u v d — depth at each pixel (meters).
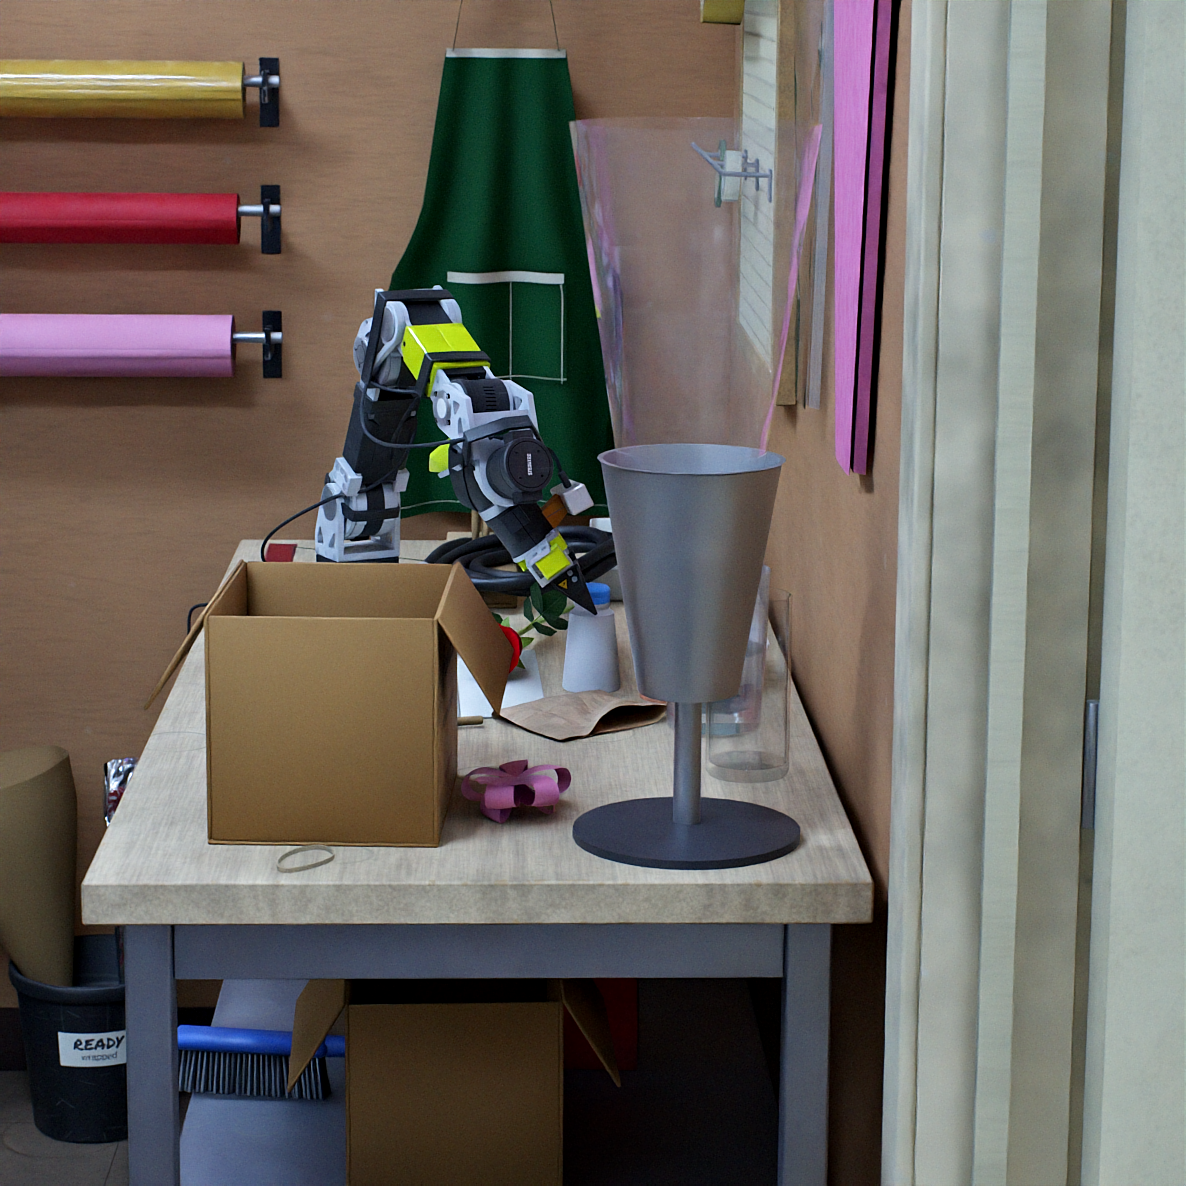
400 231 4.322
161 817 2.654
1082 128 2.232
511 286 4.304
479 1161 2.745
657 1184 2.820
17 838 4.151
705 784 2.777
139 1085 2.530
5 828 4.142
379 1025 2.715
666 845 2.547
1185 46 2.172
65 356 4.224
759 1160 2.879
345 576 2.769
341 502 3.340
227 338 4.230
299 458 4.377
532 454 3.029
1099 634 2.308
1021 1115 2.371
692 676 2.536
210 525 4.390
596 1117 2.983
